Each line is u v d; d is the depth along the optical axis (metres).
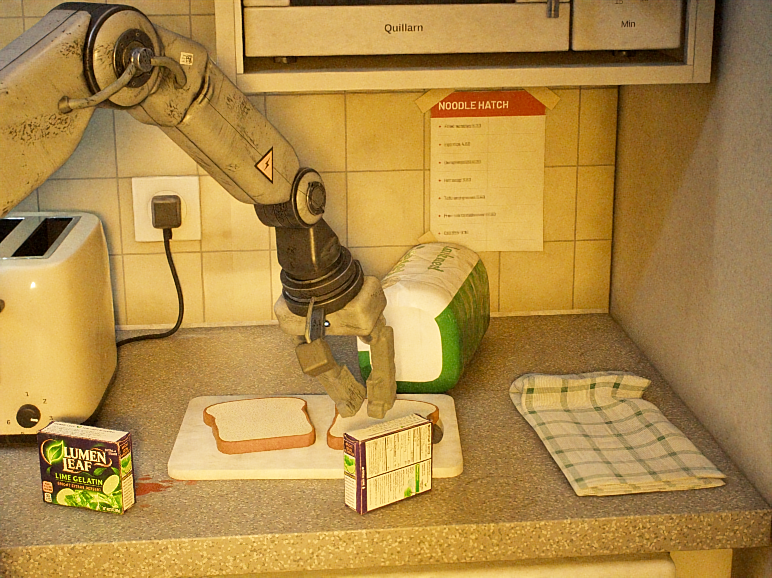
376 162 1.739
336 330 1.150
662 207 1.576
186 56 0.945
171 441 1.415
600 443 1.381
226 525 1.229
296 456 1.349
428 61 1.399
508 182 1.762
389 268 1.781
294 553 1.219
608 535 1.244
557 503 1.268
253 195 1.045
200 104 0.965
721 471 1.320
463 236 1.777
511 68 1.344
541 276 1.804
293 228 1.111
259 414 1.420
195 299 1.768
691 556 1.318
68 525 1.231
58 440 1.249
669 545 1.253
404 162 1.743
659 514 1.245
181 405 1.512
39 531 1.220
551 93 1.733
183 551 1.208
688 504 1.265
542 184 1.767
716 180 1.387
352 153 1.733
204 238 1.746
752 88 1.278
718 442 1.407
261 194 1.045
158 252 1.745
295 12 1.316
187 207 1.723
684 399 1.517
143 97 0.904
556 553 1.244
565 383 1.463
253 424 1.394
